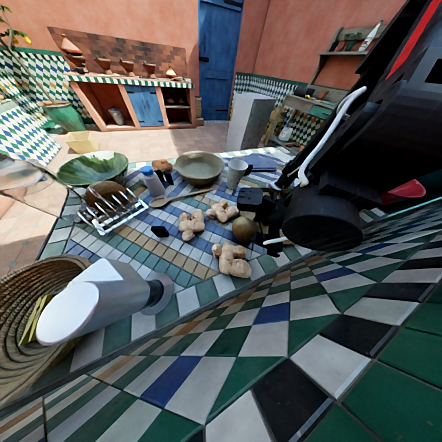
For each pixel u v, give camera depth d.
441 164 0.076
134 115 2.355
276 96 2.479
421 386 0.064
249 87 3.082
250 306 0.280
